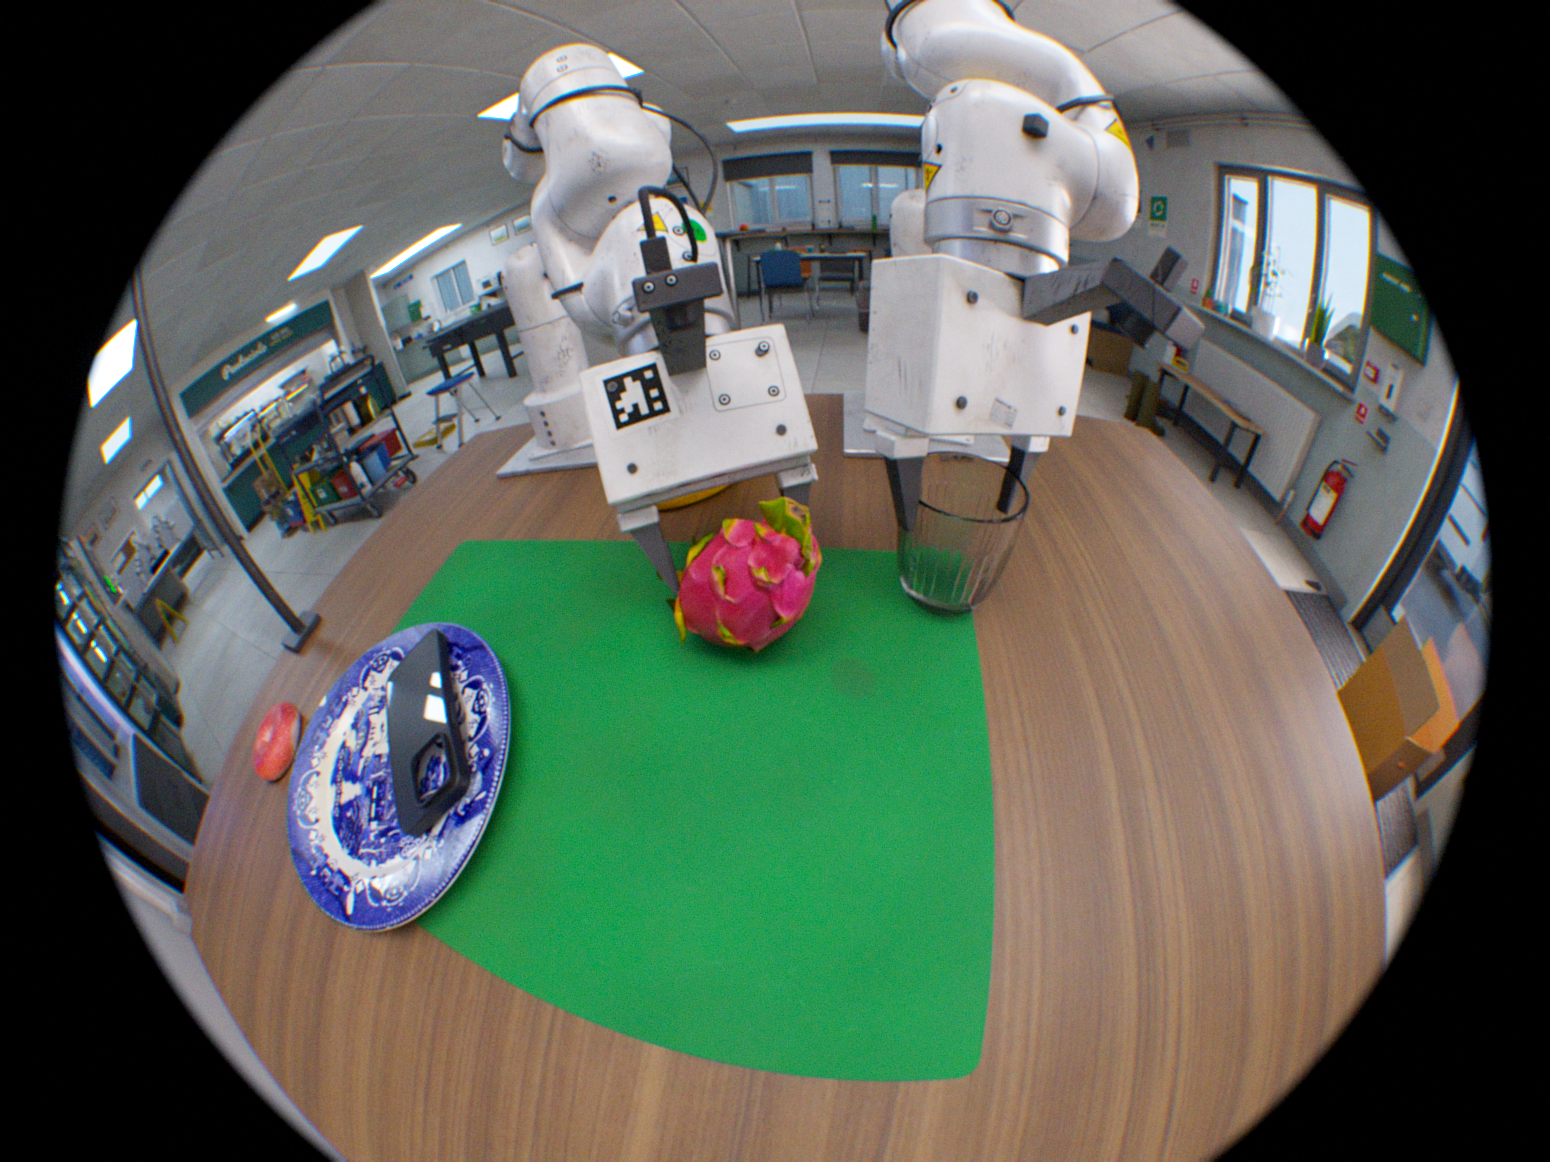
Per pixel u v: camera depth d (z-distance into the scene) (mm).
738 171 4535
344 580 418
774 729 247
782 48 1405
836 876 185
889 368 190
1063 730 225
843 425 521
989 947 147
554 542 396
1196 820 161
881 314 182
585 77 134
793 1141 88
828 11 884
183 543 2048
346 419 1841
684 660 287
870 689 259
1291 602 1035
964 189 129
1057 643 270
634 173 185
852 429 491
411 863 170
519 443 616
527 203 4826
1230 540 326
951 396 174
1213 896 124
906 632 287
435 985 131
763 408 240
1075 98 85
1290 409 1093
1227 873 129
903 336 174
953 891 171
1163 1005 93
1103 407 2361
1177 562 311
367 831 186
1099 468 431
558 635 311
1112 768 201
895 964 150
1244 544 319
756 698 262
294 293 2431
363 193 1470
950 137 115
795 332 3778
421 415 4070
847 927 167
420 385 6268
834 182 4624
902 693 255
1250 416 1457
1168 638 256
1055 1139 57
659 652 293
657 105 2291
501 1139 65
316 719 233
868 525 376
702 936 168
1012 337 167
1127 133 1420
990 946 148
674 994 146
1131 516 363
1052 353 181
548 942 161
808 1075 114
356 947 132
